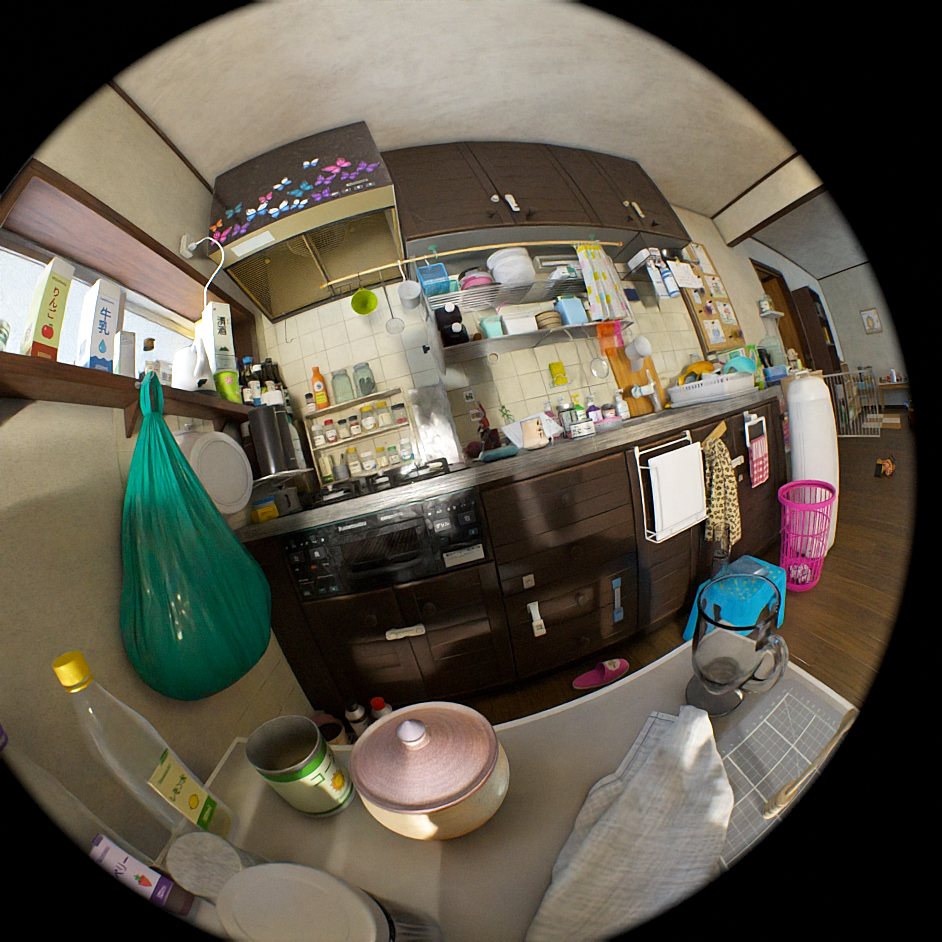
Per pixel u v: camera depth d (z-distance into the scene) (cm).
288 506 105.1
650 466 75.1
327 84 44.0
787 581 58.9
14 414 18.4
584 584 84.0
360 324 136.3
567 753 17.1
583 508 82.4
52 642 18.8
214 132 47.6
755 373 97.2
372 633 87.3
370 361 137.6
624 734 16.3
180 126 34.2
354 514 82.0
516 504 82.9
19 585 15.8
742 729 8.2
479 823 10.8
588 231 98.6
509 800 14.3
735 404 75.0
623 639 91.0
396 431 139.6
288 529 83.0
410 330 136.0
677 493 75.0
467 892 6.1
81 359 32.7
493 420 138.0
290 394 139.7
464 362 136.4
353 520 84.2
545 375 135.6
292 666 89.1
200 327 100.0
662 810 6.7
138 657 28.9
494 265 112.9
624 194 89.8
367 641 87.6
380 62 36.6
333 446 135.0
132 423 49.5
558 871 5.5
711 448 74.9
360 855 10.4
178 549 40.6
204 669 34.6
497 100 61.2
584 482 81.9
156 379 46.8
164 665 29.8
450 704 19.4
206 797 11.2
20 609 14.4
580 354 134.0
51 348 22.7
